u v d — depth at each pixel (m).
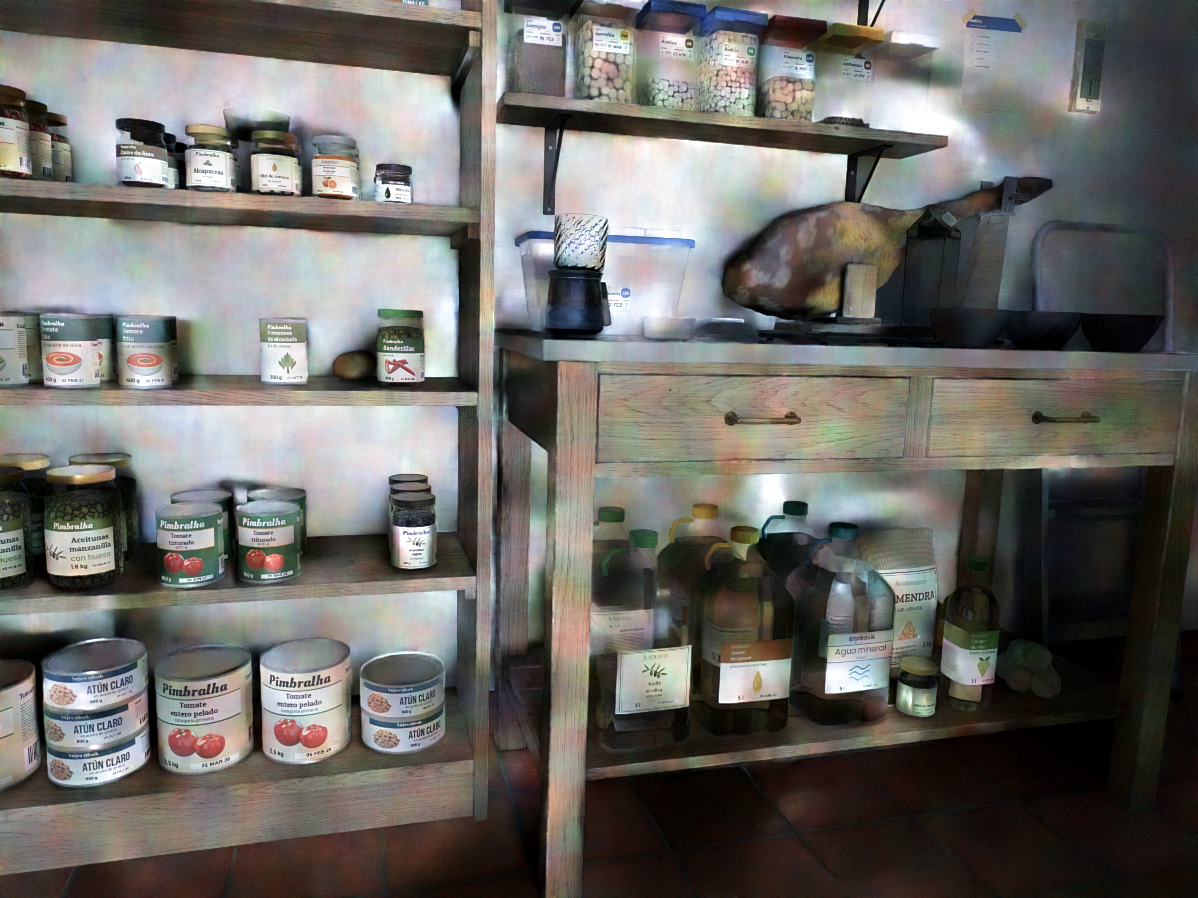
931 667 1.548
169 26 1.403
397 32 1.397
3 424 1.546
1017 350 1.387
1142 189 2.127
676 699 1.410
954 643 1.581
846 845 1.526
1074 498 2.146
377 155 1.645
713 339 1.429
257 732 1.617
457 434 1.767
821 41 1.754
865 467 1.385
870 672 1.503
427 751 1.567
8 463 1.403
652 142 1.783
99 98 1.510
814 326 1.703
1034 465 1.473
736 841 1.528
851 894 1.396
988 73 1.964
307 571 1.491
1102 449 1.504
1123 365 1.447
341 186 1.359
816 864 1.470
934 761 1.828
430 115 1.660
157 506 1.635
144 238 1.561
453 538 1.733
